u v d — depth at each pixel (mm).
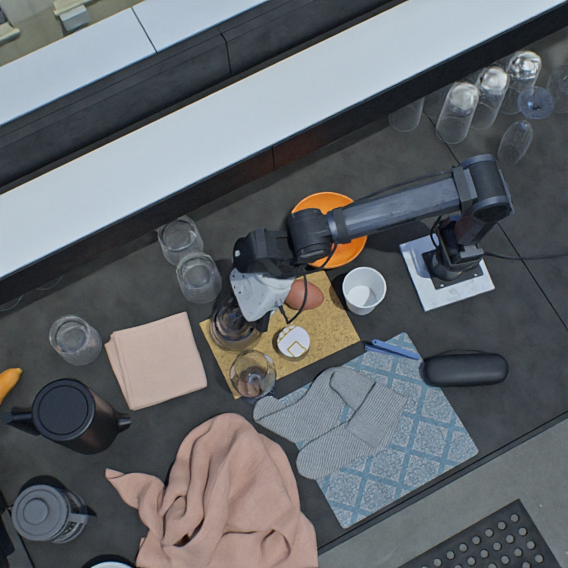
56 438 1480
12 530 1647
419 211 1375
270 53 1546
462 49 1556
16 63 1434
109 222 1477
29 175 1509
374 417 1698
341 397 1711
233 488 1630
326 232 1391
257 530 1607
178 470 1641
